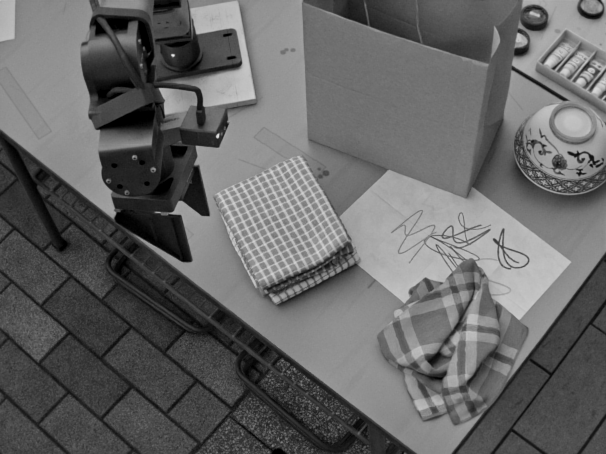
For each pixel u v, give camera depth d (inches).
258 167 59.34
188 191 47.00
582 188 55.77
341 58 51.92
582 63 63.32
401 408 51.78
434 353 51.50
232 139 60.40
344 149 59.19
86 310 87.66
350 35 49.97
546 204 57.12
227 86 61.68
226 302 55.24
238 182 58.92
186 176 44.49
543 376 82.47
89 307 87.79
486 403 51.55
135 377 84.40
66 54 64.35
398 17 56.01
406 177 58.45
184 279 56.39
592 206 56.89
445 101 50.99
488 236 56.30
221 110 41.93
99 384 84.25
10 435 82.40
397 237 56.59
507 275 55.08
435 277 55.26
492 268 55.33
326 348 53.62
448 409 51.37
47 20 65.88
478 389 51.66
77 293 88.51
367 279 55.46
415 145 55.51
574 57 63.50
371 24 58.03
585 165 54.82
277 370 71.65
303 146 59.88
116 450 81.37
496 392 51.83
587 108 55.08
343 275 55.65
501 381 52.11
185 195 47.23
